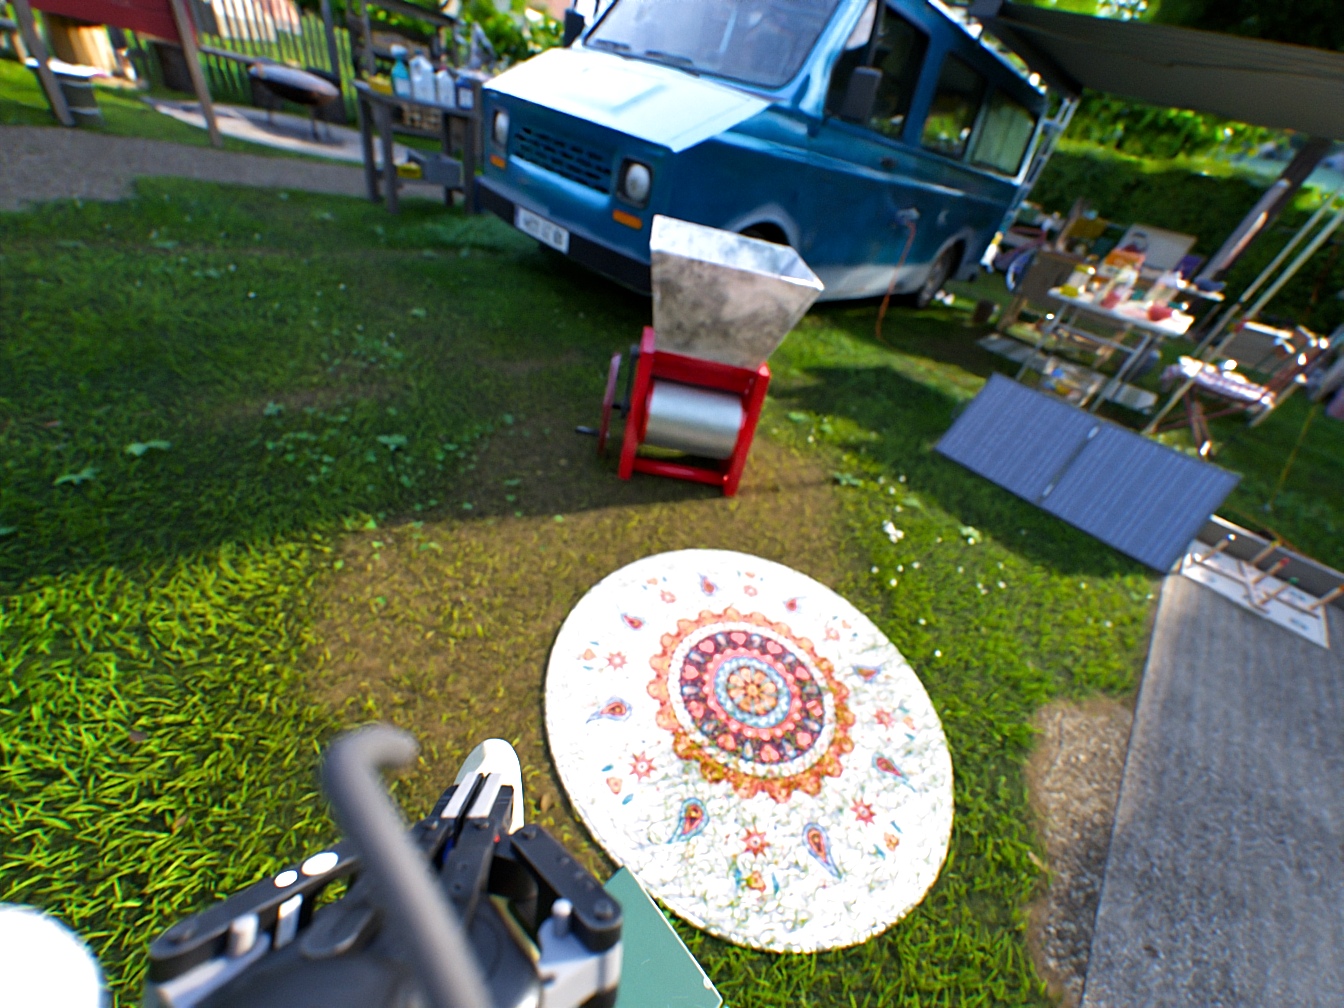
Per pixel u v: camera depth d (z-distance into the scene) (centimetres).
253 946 15.5
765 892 97.8
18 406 157.0
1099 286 382.3
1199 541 255.2
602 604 143.6
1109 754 141.8
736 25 401.5
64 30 500.8
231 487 148.9
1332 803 146.0
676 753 115.0
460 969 7.6
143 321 207.1
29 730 95.4
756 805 109.9
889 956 95.2
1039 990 96.8
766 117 254.3
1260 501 315.7
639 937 44.2
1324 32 706.8
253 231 309.1
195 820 89.6
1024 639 169.3
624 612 142.9
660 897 93.8
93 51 515.3
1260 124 431.9
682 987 42.4
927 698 142.2
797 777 116.7
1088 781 133.6
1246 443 407.9
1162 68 361.5
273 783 95.6
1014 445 260.0
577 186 280.5
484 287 319.4
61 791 88.7
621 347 290.5
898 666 148.8
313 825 90.9
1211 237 801.0
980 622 172.9
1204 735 154.8
